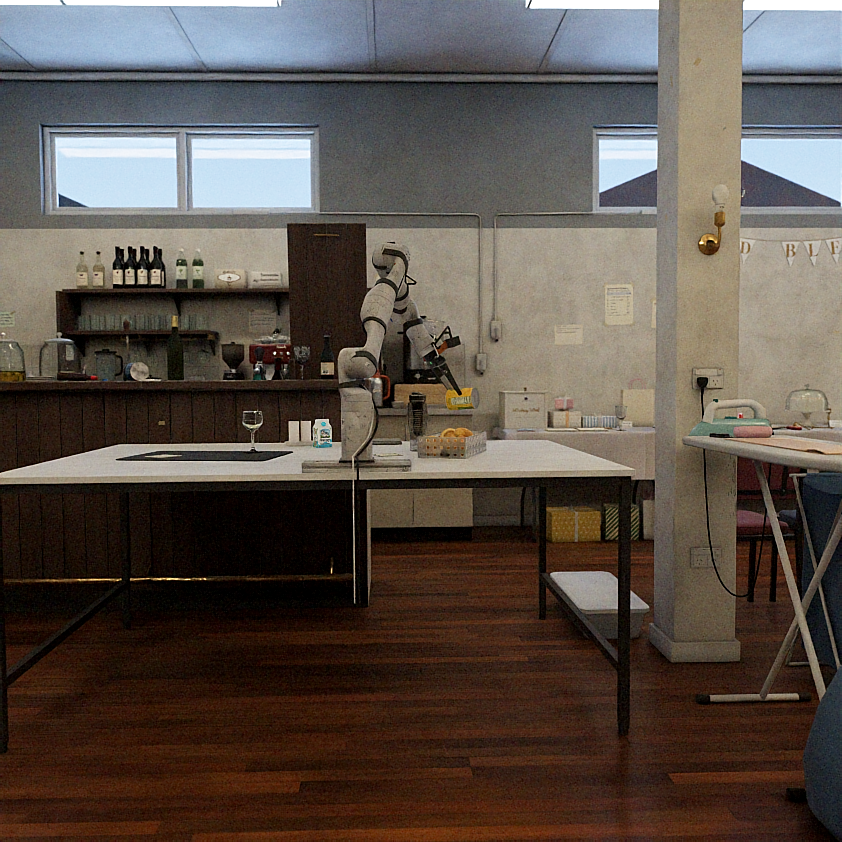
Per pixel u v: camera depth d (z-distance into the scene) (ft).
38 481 7.608
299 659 10.336
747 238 19.689
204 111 19.161
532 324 19.648
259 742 7.953
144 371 12.507
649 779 7.160
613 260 19.631
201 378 19.412
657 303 10.653
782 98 19.564
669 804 6.735
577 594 11.735
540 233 19.545
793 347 19.872
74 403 12.424
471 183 19.436
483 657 10.363
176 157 19.482
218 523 12.583
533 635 11.248
